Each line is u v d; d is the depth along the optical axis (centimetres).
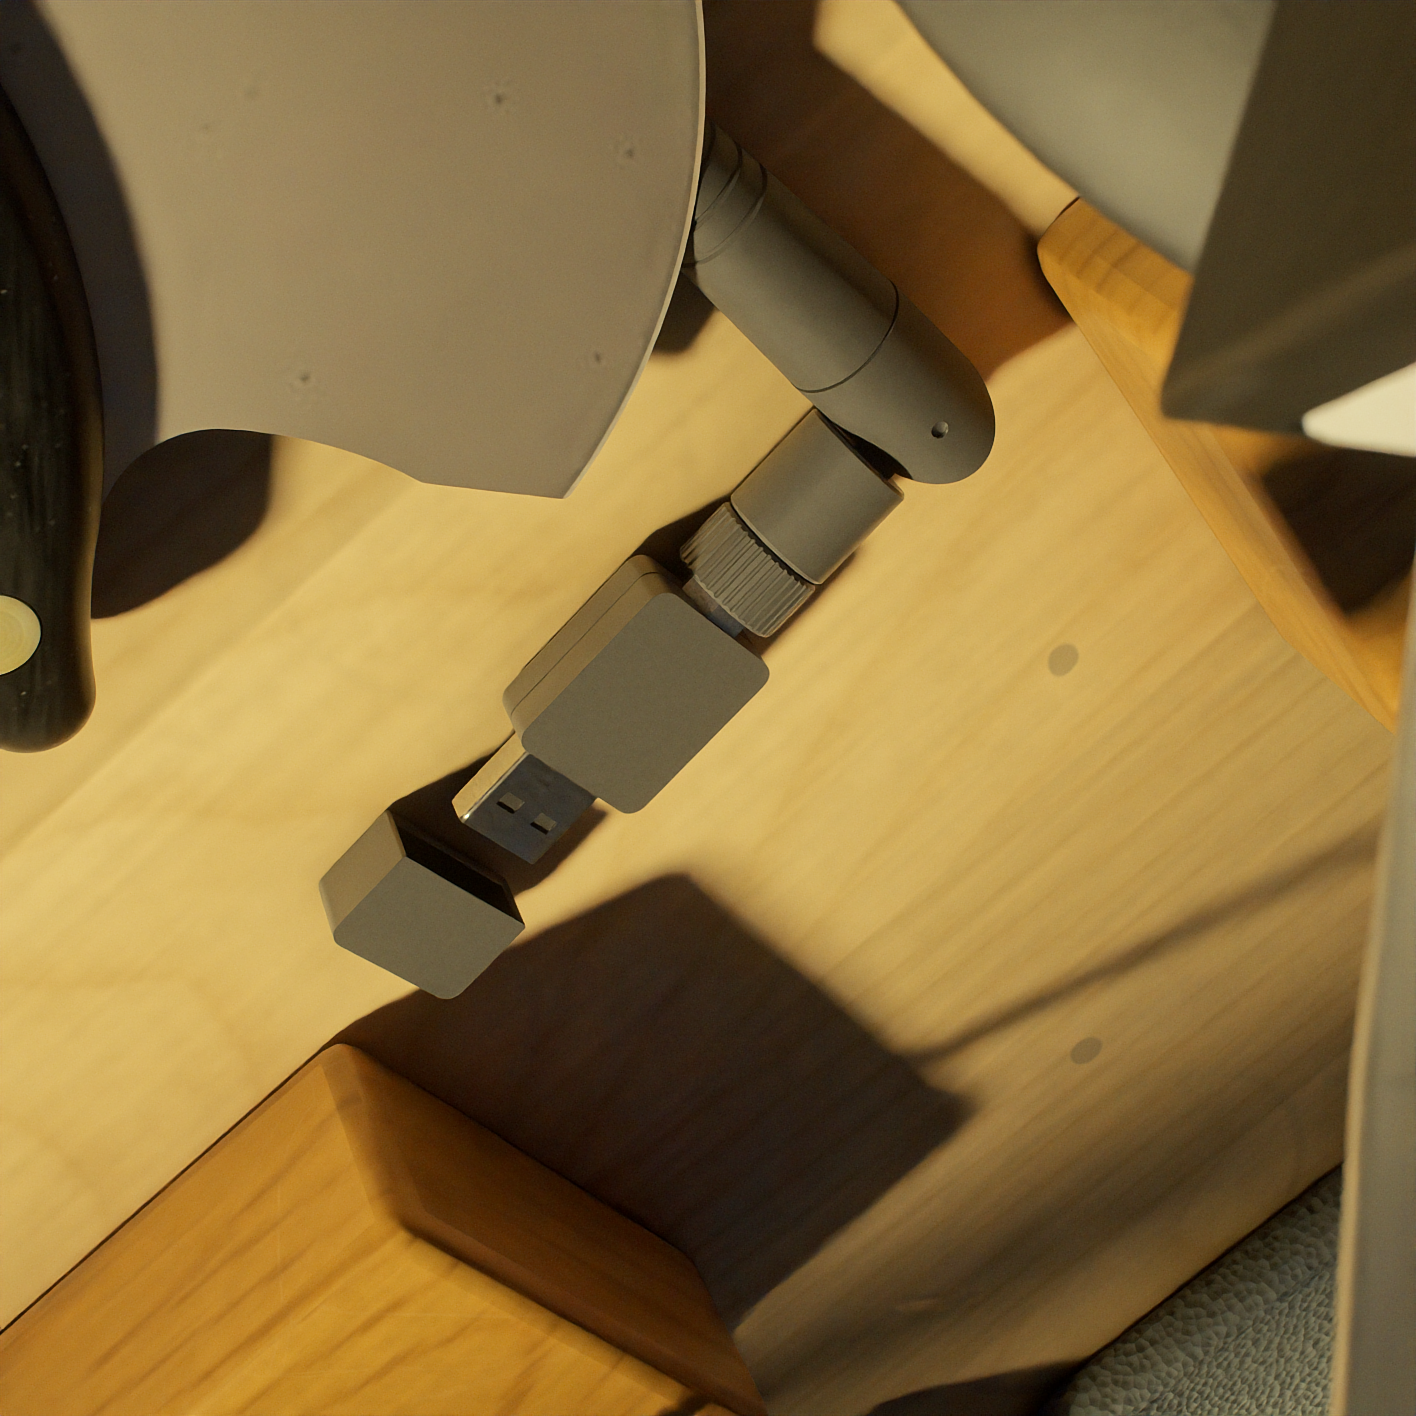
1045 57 5.2
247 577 20.8
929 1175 31.0
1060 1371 35.8
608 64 17.9
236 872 22.8
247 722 21.7
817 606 23.9
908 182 21.3
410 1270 22.4
